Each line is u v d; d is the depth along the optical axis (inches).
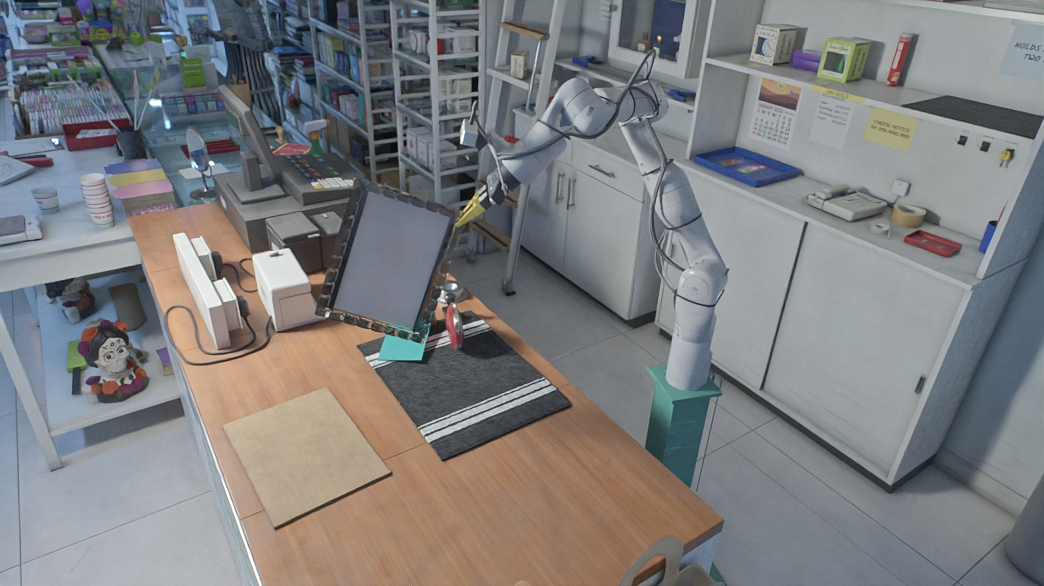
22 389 86.38
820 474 98.71
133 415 103.29
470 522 44.80
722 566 84.15
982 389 93.05
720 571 83.50
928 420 90.70
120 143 102.43
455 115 136.08
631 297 125.53
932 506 94.45
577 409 55.24
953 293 81.31
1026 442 90.12
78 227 84.35
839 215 92.31
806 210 94.60
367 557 42.14
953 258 83.15
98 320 109.41
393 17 138.30
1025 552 84.27
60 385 99.19
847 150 100.15
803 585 82.38
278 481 46.98
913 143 92.10
